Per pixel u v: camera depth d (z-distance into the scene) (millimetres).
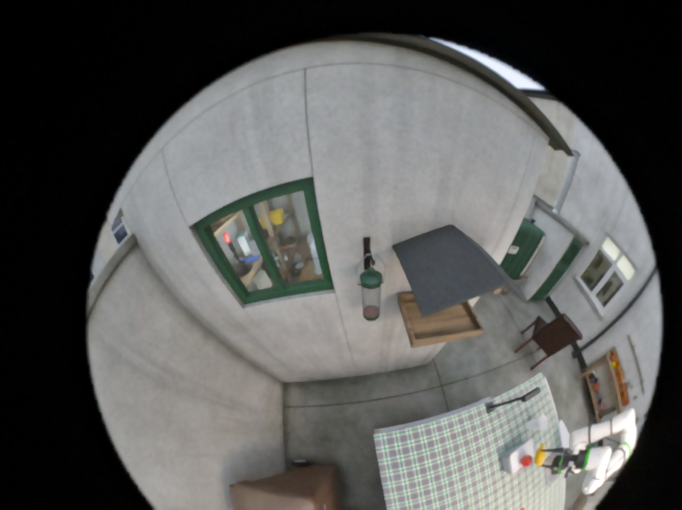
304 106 137
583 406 1132
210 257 409
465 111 151
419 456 614
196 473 258
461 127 200
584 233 1110
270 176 272
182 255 321
